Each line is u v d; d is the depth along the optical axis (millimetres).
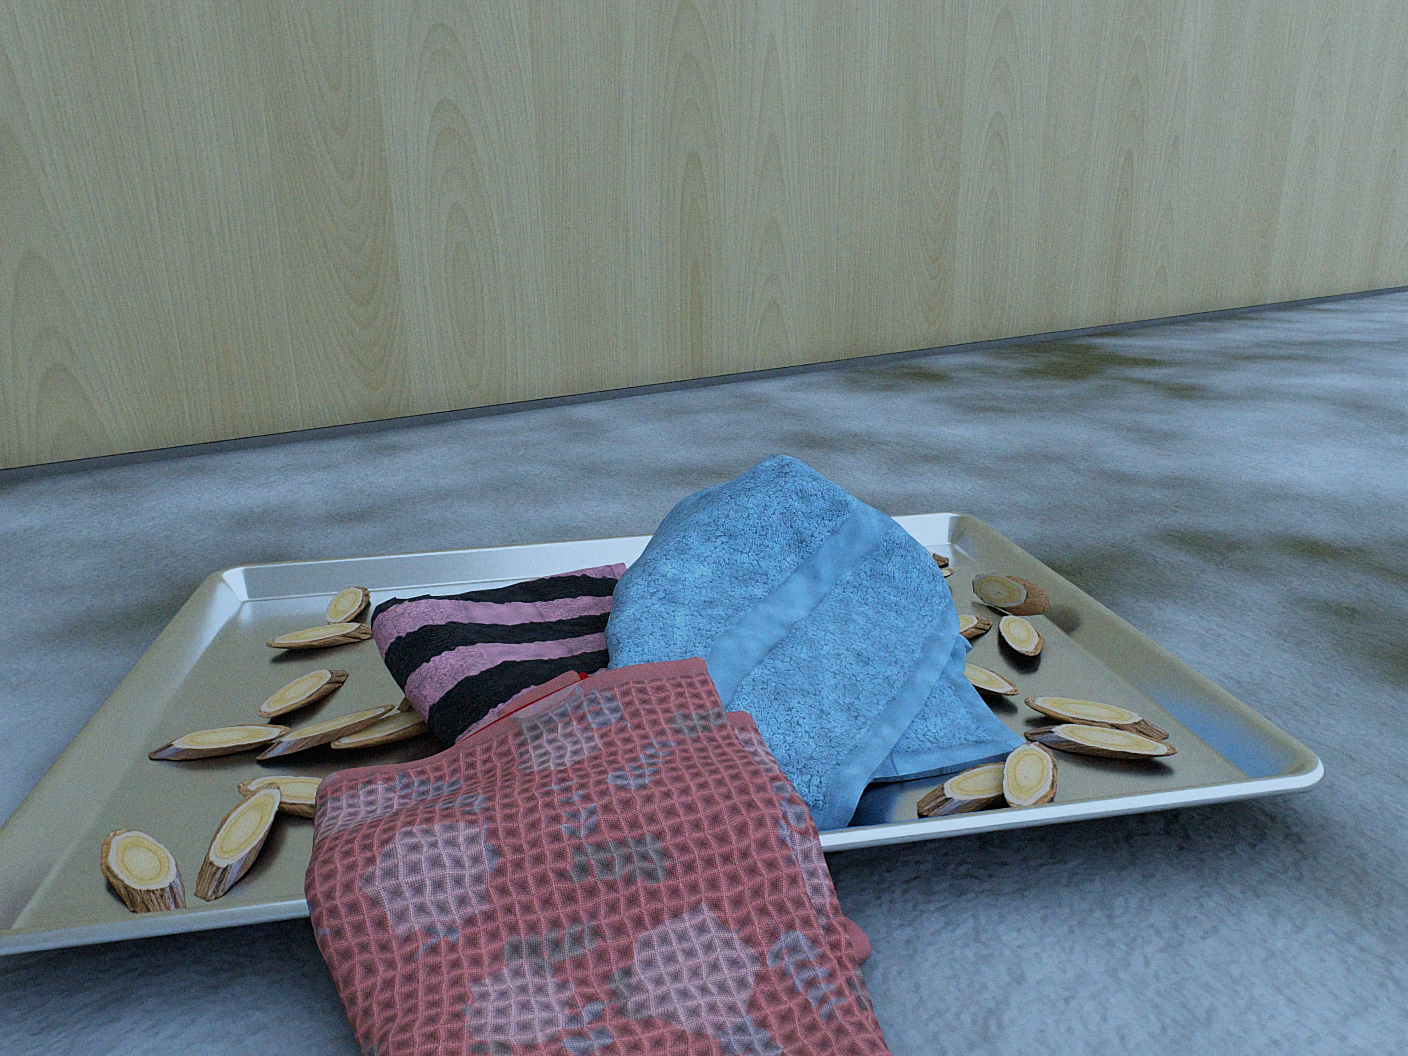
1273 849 377
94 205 921
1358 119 1912
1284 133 1805
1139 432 1009
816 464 923
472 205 1097
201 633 544
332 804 357
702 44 1188
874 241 1392
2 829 357
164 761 432
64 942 305
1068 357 1456
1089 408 1122
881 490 838
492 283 1130
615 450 994
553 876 308
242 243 991
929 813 379
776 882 315
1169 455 921
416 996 285
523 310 1156
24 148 884
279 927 350
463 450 1010
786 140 1279
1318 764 375
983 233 1492
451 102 1059
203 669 517
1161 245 1708
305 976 327
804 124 1287
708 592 438
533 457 975
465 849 311
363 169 1031
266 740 437
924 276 1454
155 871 352
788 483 475
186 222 962
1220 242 1789
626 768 341
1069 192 1563
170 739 450
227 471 954
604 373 1229
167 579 681
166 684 488
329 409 1073
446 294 1106
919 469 898
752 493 472
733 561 455
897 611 478
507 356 1160
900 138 1371
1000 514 769
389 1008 284
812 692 406
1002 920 344
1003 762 405
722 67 1209
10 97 871
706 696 382
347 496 862
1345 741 447
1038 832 390
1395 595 601
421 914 300
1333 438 966
